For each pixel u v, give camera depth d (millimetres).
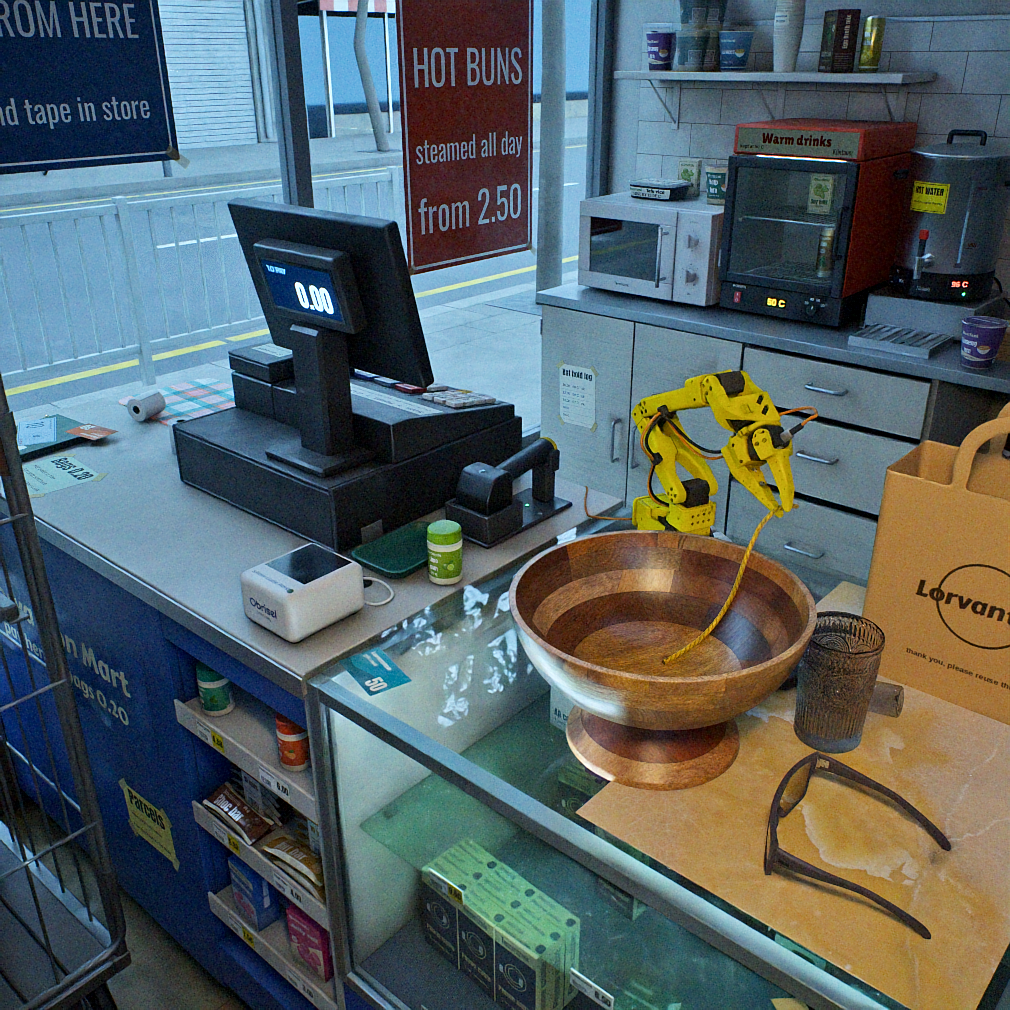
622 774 970
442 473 1535
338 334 1396
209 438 1556
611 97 3248
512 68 2901
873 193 2526
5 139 1923
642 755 973
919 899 841
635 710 872
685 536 1099
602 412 3028
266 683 1241
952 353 2417
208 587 1336
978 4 2478
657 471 1224
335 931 1318
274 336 1549
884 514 1072
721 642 1047
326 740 1179
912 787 967
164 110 2145
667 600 1098
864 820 926
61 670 1390
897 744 1027
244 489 1527
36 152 1972
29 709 1939
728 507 2847
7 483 1284
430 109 2708
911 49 2605
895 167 2586
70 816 1985
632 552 1109
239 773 1535
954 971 775
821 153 2481
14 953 1646
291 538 1469
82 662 1656
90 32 1987
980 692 1066
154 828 1680
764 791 963
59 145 2001
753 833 911
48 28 1927
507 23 2837
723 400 1089
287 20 2284
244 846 1448
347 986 1367
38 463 1739
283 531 1490
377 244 1256
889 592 1099
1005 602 1016
